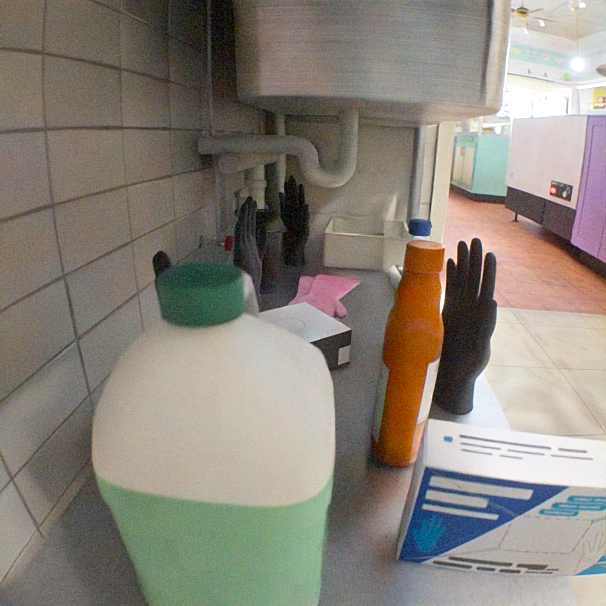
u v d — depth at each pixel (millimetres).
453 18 444
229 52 885
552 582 278
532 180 2705
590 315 1403
